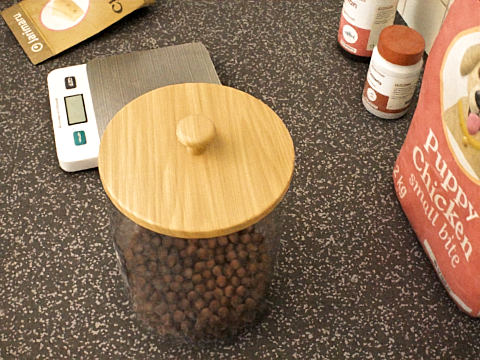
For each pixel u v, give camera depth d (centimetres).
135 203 47.0
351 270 67.6
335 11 96.2
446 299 65.7
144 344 61.1
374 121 81.7
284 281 66.4
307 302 64.9
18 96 81.6
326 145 78.7
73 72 81.7
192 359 60.4
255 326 62.9
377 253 69.1
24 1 92.5
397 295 65.8
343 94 84.6
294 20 94.2
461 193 59.9
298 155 77.4
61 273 65.5
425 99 63.7
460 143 58.4
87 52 87.6
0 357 59.1
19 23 89.8
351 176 75.8
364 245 69.6
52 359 59.4
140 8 94.4
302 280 66.5
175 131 51.7
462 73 55.9
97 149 73.6
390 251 69.3
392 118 81.8
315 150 78.1
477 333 63.2
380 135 80.2
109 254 67.3
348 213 72.3
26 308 62.7
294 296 65.3
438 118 61.8
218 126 52.3
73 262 66.5
